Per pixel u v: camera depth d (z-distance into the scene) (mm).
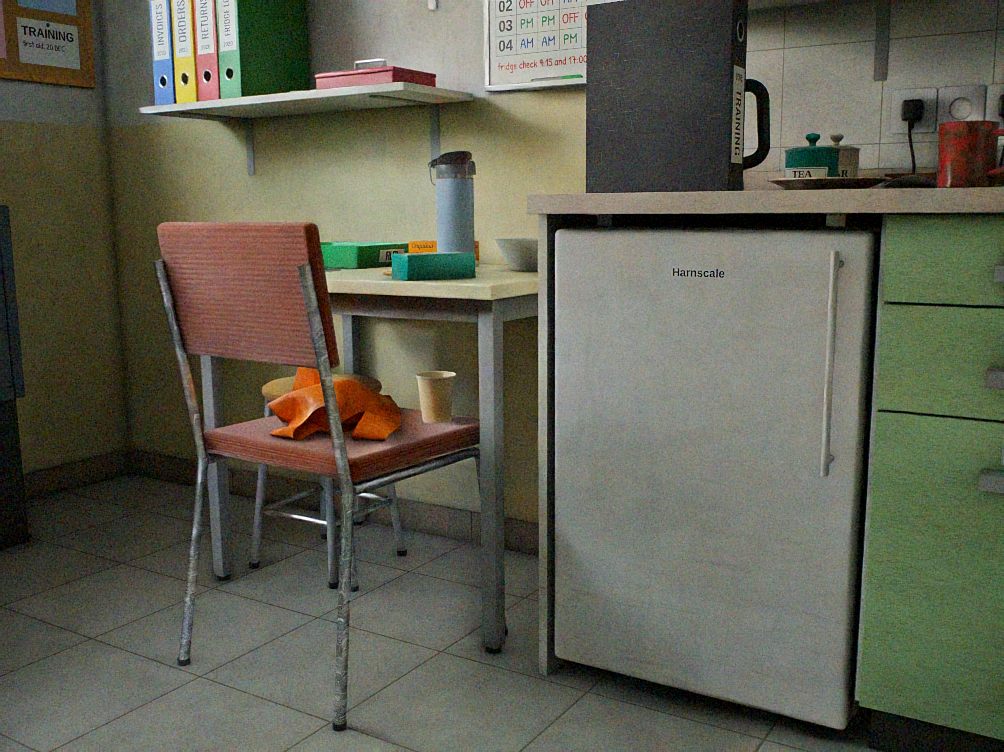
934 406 1438
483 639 1996
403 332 2694
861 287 1485
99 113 3192
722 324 1608
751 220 2137
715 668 1704
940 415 1448
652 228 1716
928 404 1442
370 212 2693
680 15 1615
